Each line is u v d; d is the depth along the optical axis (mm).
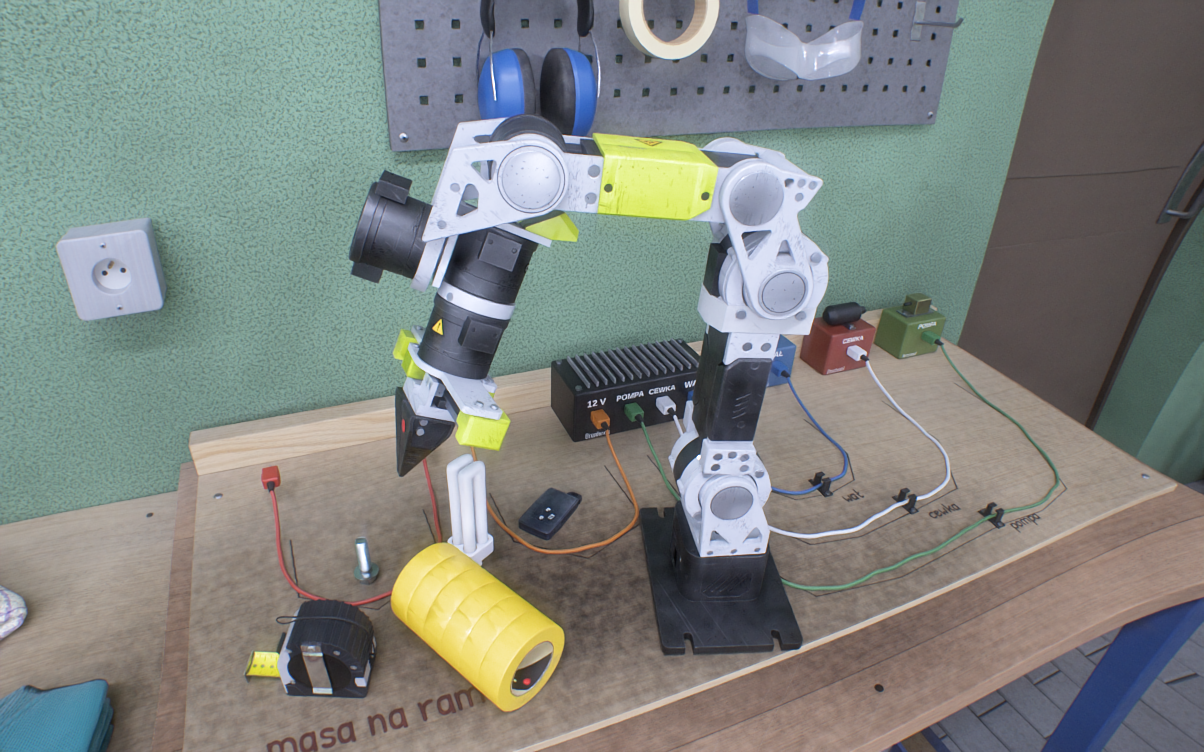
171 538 779
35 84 609
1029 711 1511
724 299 514
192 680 565
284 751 518
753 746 554
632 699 578
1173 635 857
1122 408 2007
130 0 605
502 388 909
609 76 808
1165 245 1807
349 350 860
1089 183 1549
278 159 727
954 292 1261
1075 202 1559
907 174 1080
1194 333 1803
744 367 536
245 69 673
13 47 595
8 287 674
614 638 630
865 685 605
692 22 779
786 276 491
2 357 702
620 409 884
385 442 872
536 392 933
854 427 936
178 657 597
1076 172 1504
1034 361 1791
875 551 736
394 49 706
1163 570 729
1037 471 861
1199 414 2017
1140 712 1532
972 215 1184
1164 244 1805
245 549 705
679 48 764
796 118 934
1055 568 729
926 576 705
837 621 654
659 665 607
